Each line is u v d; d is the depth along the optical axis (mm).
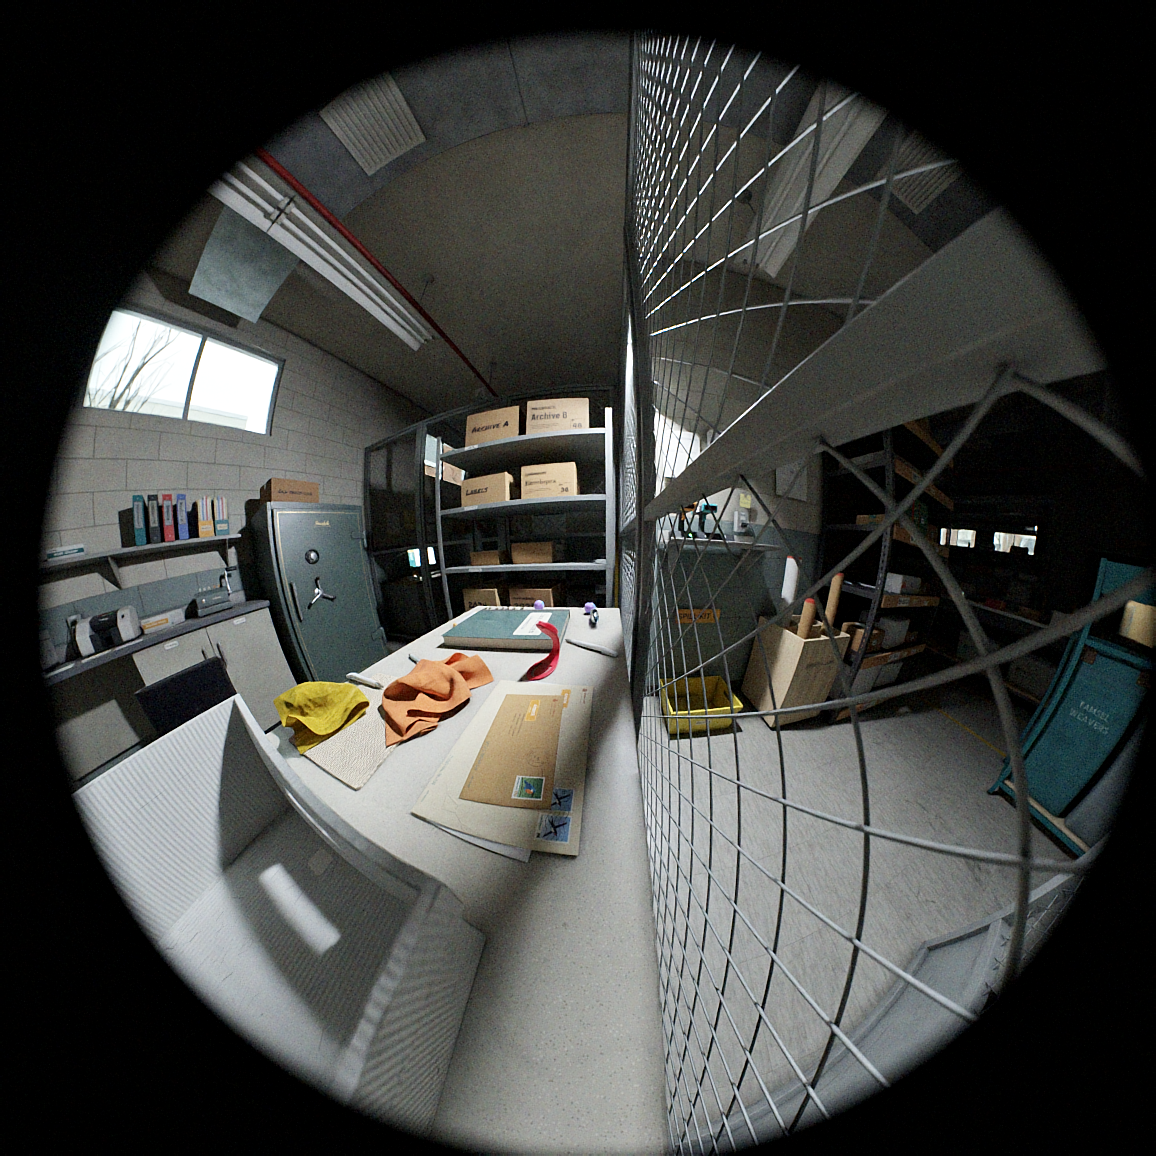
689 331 777
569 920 60
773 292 543
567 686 322
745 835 485
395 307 437
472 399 1667
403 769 149
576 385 1325
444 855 87
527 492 1190
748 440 96
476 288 703
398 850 76
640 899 73
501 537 1680
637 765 192
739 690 1378
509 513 1454
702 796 694
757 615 1232
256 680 419
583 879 89
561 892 79
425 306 695
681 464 1017
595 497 1124
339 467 1216
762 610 1221
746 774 749
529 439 1056
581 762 192
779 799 71
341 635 1079
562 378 2111
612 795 160
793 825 450
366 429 1384
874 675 838
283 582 627
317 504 820
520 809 137
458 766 168
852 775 521
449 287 614
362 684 256
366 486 1576
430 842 92
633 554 852
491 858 95
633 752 209
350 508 1111
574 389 1341
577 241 460
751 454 96
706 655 1320
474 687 307
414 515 2447
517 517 4540
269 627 553
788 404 59
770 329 682
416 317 579
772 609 1215
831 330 554
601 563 1303
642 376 403
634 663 643
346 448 1228
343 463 1248
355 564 1211
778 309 599
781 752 83
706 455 153
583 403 1037
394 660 354
